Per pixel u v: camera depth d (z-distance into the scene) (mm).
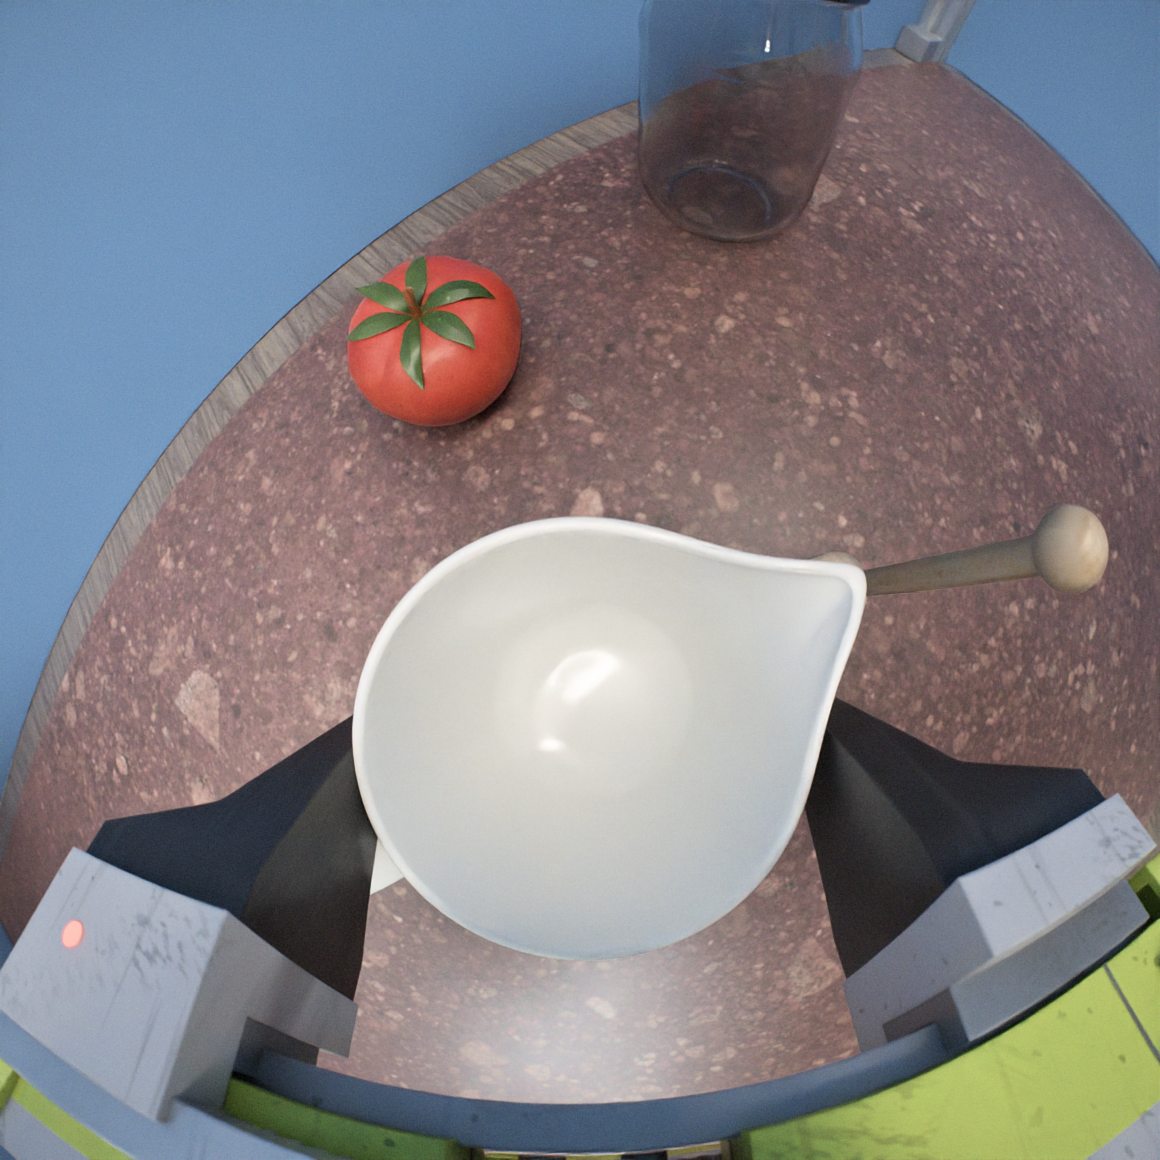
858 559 147
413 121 125
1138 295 139
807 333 153
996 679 139
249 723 158
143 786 161
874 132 159
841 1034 131
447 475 158
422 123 128
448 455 159
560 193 165
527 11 95
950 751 139
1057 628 137
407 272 118
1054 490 141
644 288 159
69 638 172
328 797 66
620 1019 140
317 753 74
